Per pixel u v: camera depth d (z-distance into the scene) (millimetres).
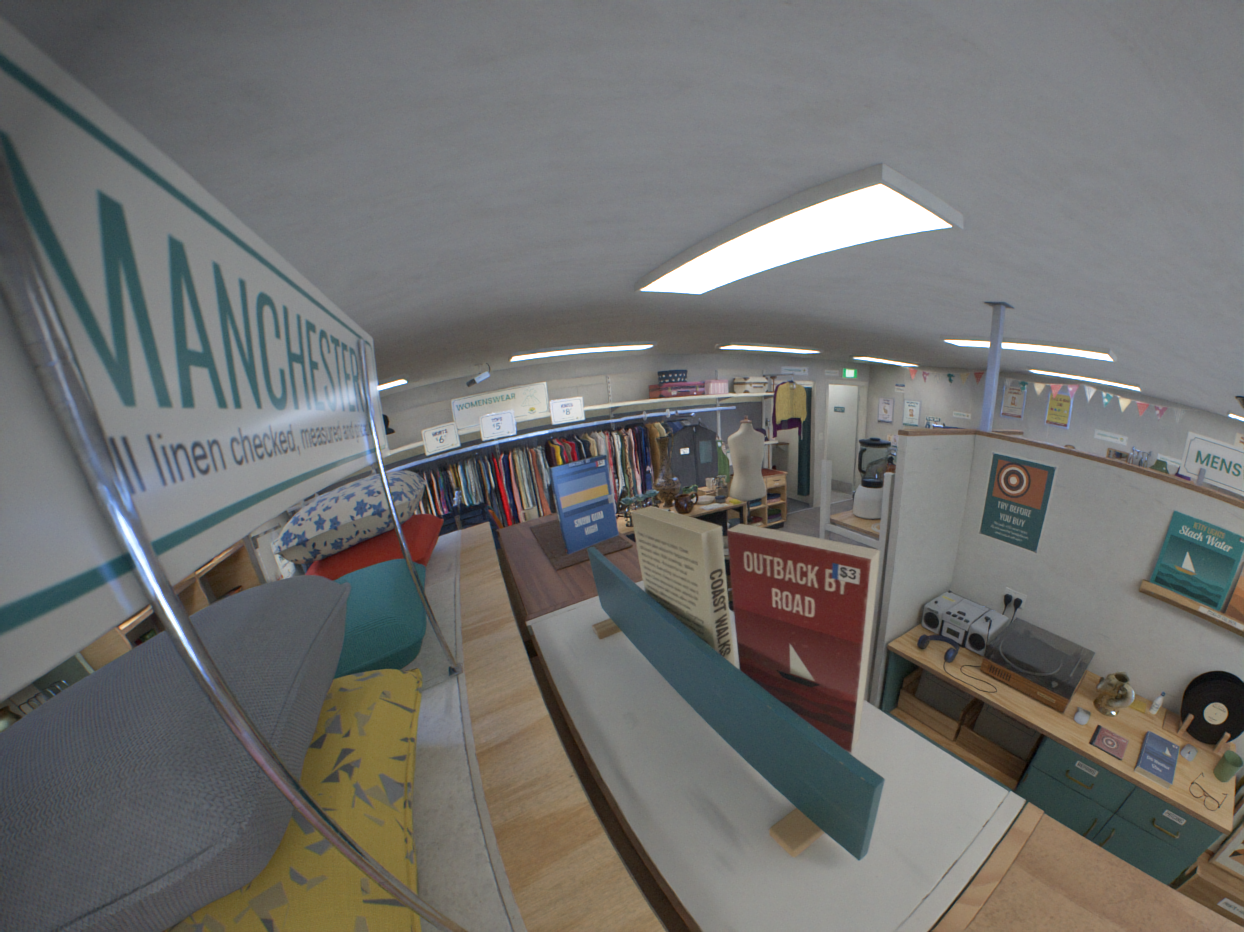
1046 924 234
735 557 339
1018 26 126
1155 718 1421
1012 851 291
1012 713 1495
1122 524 1418
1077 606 1682
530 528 956
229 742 61
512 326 1470
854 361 5773
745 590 351
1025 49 155
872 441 1760
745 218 745
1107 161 320
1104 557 1521
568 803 283
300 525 383
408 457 2616
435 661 418
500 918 190
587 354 3156
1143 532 1364
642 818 311
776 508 5805
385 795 178
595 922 206
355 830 137
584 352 2754
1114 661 1620
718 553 363
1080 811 1377
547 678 531
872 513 1892
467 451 2752
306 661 135
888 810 332
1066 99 218
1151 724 1393
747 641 380
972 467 1830
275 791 78
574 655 502
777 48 199
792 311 2007
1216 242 400
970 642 1825
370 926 103
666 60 196
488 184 347
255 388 64
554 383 3361
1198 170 240
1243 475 1018
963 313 1738
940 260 1009
